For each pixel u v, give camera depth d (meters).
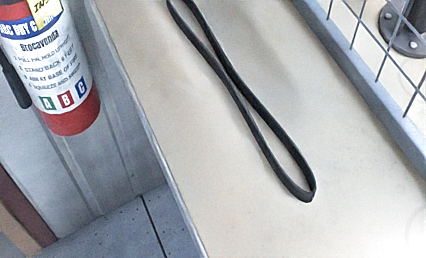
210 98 0.585
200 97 0.586
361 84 0.565
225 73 0.577
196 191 0.522
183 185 0.526
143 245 1.483
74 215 1.444
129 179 1.473
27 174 1.192
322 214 0.505
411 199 0.511
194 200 0.517
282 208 0.510
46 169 1.217
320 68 0.604
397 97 0.579
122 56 0.623
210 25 0.647
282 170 0.509
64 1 0.766
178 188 0.527
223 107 0.578
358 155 0.540
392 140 0.548
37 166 1.190
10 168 1.143
